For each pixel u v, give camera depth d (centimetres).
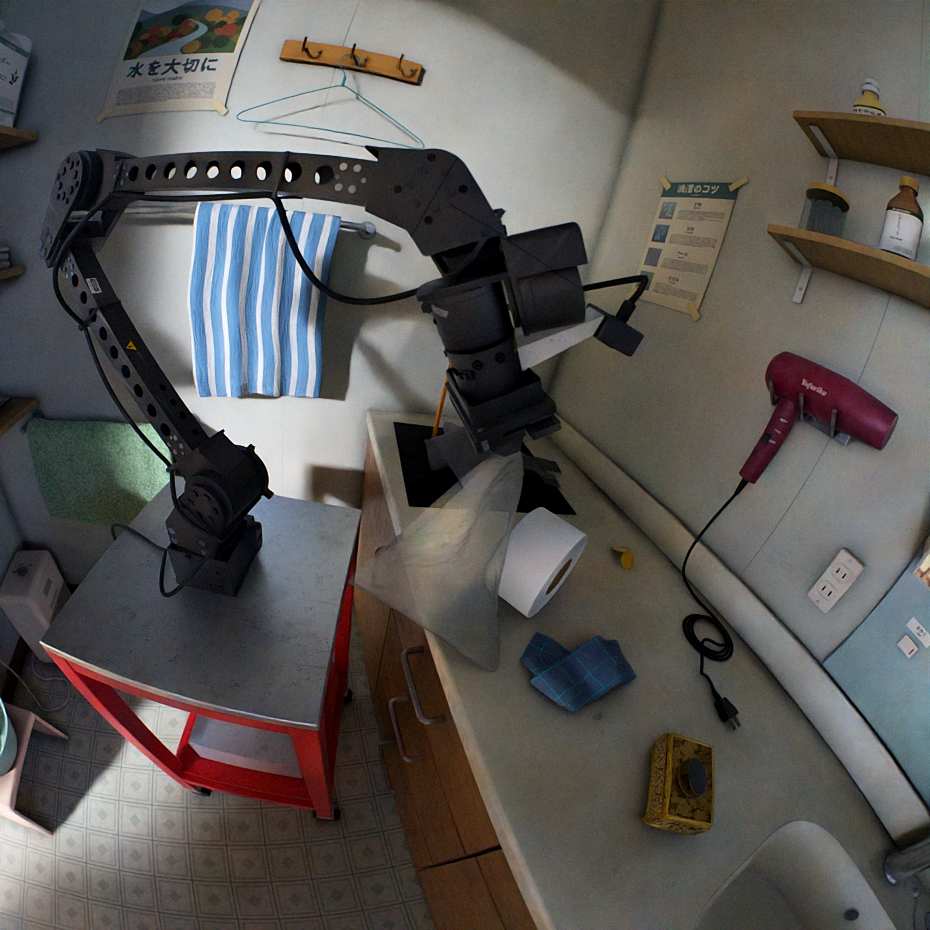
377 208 23.0
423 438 89.1
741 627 52.4
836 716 33.3
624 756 33.0
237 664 35.7
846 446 39.5
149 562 42.5
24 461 66.3
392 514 64.4
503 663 41.8
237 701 32.1
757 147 44.1
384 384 95.1
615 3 48.2
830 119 23.4
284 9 37.1
